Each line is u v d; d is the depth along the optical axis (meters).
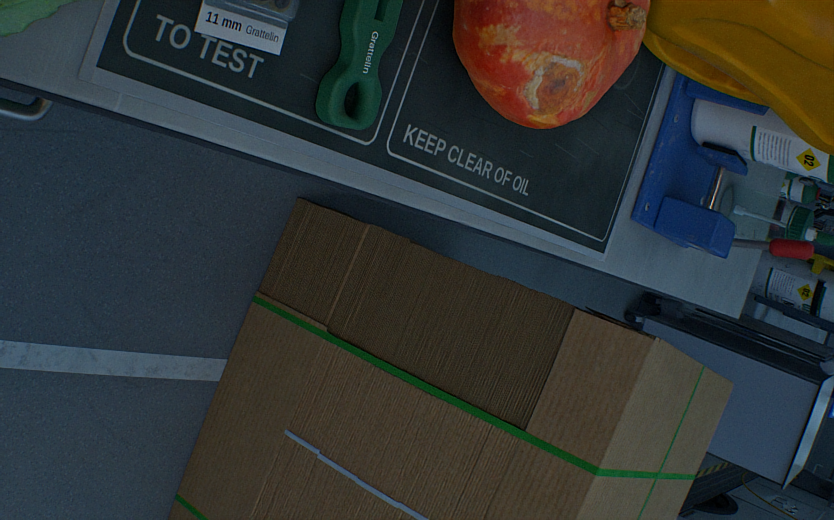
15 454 1.406
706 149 0.923
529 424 1.375
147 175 1.466
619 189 0.866
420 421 1.486
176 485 1.758
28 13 0.271
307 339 1.659
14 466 1.410
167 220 1.534
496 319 1.460
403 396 1.518
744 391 3.100
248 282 1.747
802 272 3.234
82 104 0.382
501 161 0.677
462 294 1.505
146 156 1.451
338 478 1.552
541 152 0.721
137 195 1.463
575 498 1.302
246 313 1.770
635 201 0.909
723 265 1.251
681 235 0.923
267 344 1.712
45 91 0.364
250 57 0.451
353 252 1.657
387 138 0.561
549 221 0.769
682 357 1.444
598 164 0.811
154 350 1.604
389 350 1.560
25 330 1.358
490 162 0.665
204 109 0.438
